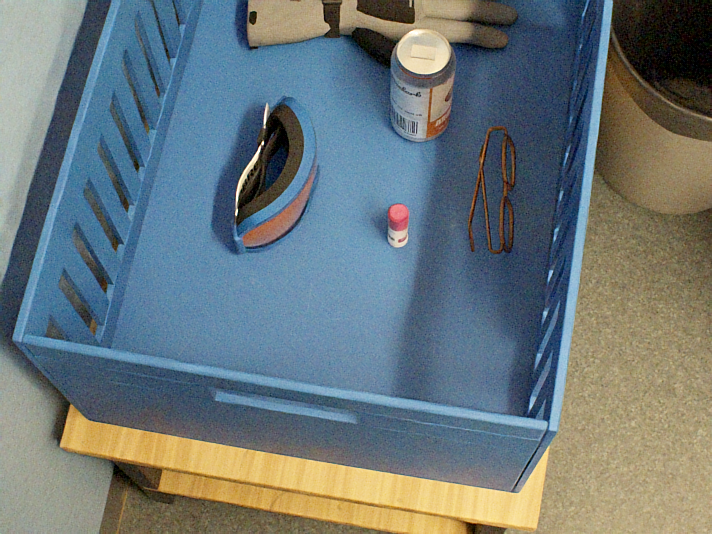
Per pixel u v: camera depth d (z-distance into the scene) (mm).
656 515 1575
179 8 1264
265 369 1207
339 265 1243
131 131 1162
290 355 1211
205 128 1296
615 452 1604
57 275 1010
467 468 1094
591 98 1020
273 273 1240
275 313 1226
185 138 1293
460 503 1168
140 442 1191
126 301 1232
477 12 1310
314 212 1262
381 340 1215
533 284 1234
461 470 1107
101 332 1177
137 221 1236
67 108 1116
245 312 1227
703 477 1591
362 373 1204
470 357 1209
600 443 1609
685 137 1462
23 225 1054
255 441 1141
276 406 1008
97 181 1081
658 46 1726
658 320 1666
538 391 1133
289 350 1213
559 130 1291
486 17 1312
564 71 1315
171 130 1296
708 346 1652
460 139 1289
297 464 1182
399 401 927
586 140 1005
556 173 1275
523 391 1196
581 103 1136
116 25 1051
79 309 1260
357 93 1308
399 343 1214
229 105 1305
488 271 1239
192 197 1270
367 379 1202
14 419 1109
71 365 986
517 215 1259
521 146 1285
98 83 1031
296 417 1016
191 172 1279
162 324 1223
